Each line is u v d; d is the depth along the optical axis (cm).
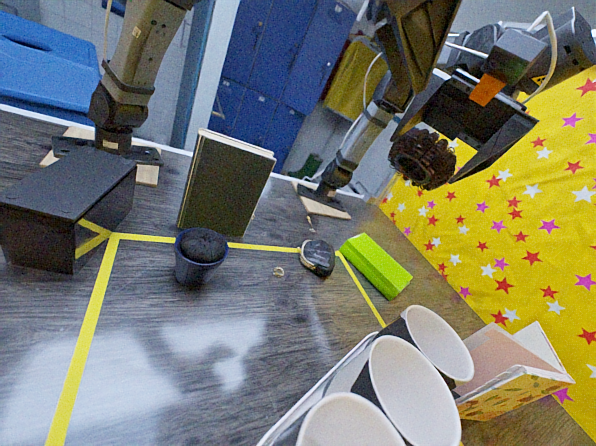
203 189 43.4
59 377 24.7
